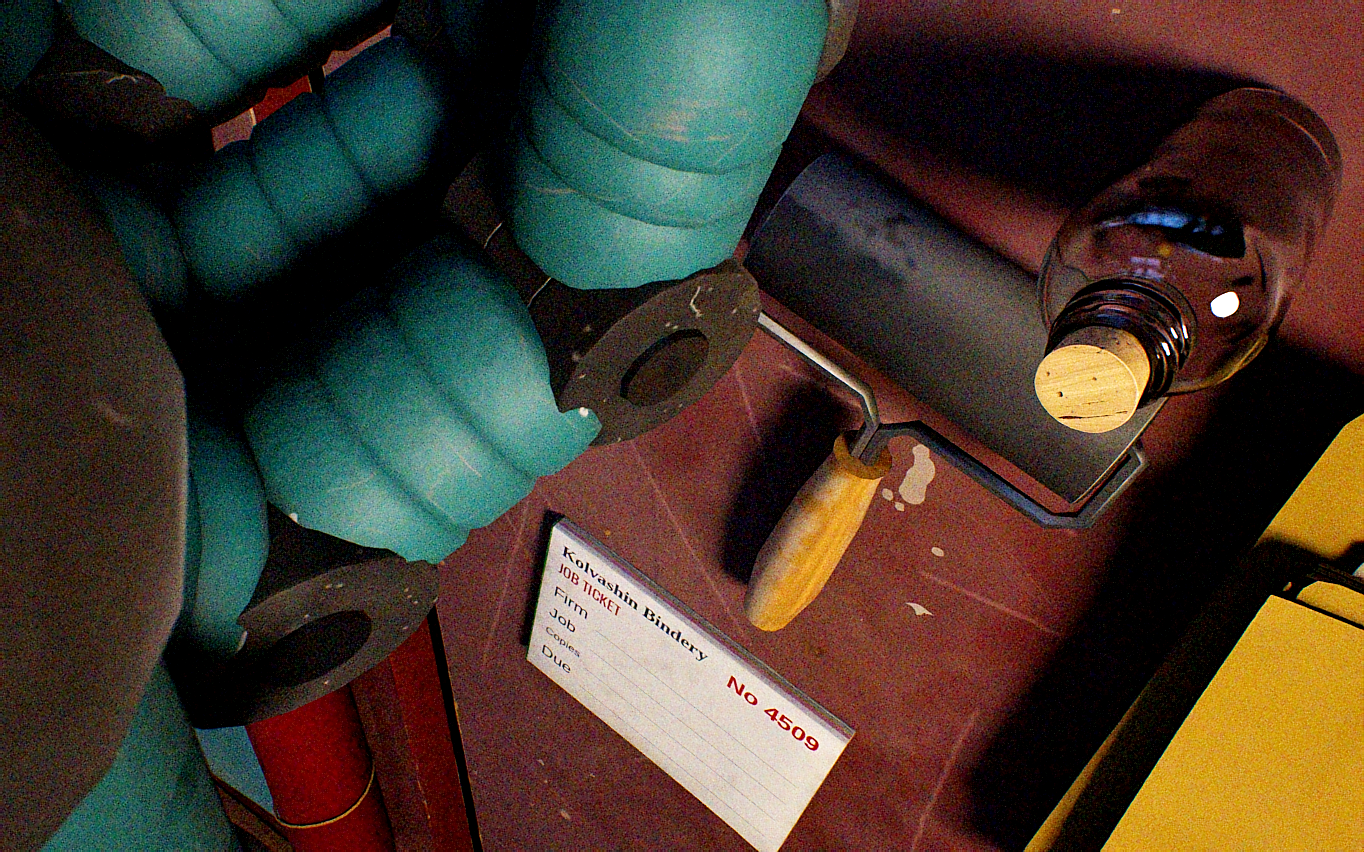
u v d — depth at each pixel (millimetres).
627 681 462
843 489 299
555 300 54
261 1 68
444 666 931
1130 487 277
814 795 434
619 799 540
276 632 55
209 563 50
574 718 526
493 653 543
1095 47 229
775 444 345
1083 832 316
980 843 386
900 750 387
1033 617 318
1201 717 260
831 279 251
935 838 400
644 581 425
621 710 478
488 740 600
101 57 67
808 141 281
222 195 65
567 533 434
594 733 521
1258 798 264
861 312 250
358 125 64
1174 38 219
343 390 54
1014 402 239
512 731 575
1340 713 238
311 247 65
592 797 557
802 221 252
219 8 67
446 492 56
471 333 54
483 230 57
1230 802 269
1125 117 232
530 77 50
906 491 322
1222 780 267
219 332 65
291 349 58
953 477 309
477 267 56
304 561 54
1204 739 263
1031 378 236
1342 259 221
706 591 409
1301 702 242
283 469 54
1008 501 269
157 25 67
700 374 63
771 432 344
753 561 382
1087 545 294
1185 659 267
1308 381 238
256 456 55
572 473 422
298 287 66
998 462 297
